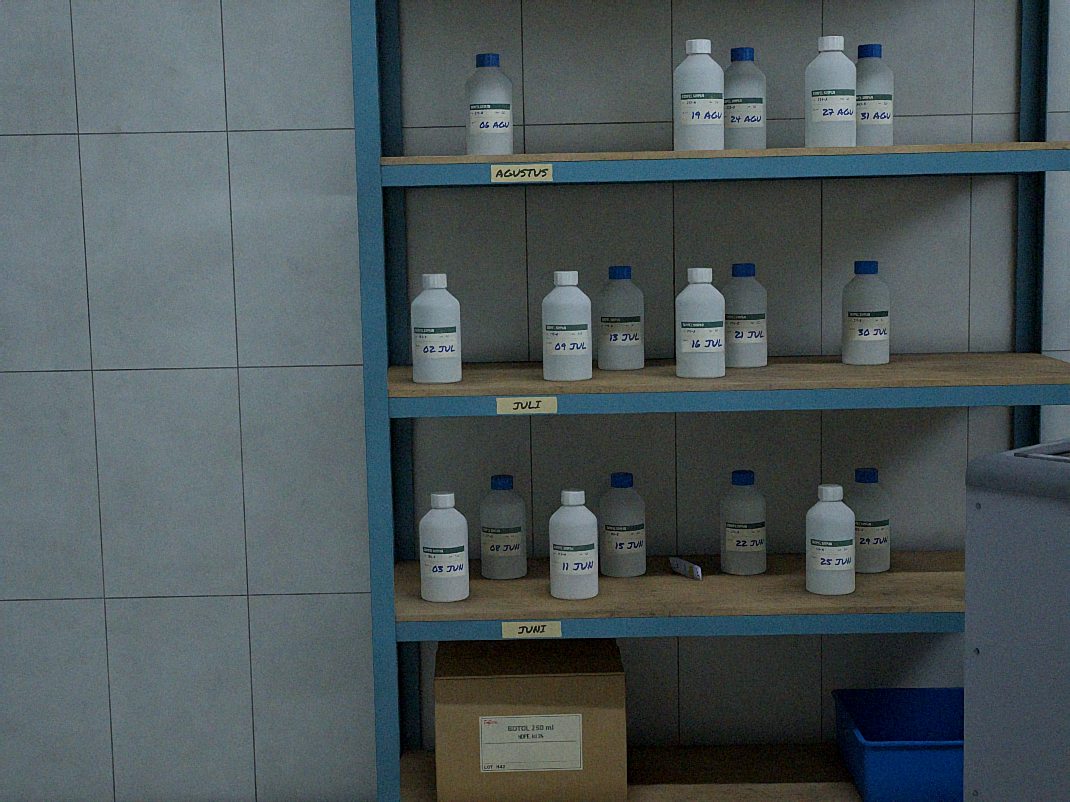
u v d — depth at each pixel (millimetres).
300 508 2713
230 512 2715
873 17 2605
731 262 2655
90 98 2631
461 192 2645
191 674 2750
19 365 2687
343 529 2717
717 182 2639
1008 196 2638
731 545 2546
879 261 2653
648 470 2700
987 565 1692
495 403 2309
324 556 2723
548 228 2651
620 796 2463
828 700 2746
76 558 2727
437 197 2646
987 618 1699
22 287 2671
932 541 2710
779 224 2647
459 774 2453
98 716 2761
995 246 2648
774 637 2733
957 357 2593
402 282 2651
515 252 2656
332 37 2616
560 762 2454
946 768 2429
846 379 2316
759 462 2696
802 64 2615
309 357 2681
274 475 2706
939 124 2625
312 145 2638
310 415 2693
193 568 2727
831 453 2693
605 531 2551
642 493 2705
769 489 2702
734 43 2611
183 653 2746
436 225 2652
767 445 2693
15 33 2620
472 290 2665
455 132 2633
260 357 2682
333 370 2683
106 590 2733
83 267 2666
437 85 2624
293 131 2635
